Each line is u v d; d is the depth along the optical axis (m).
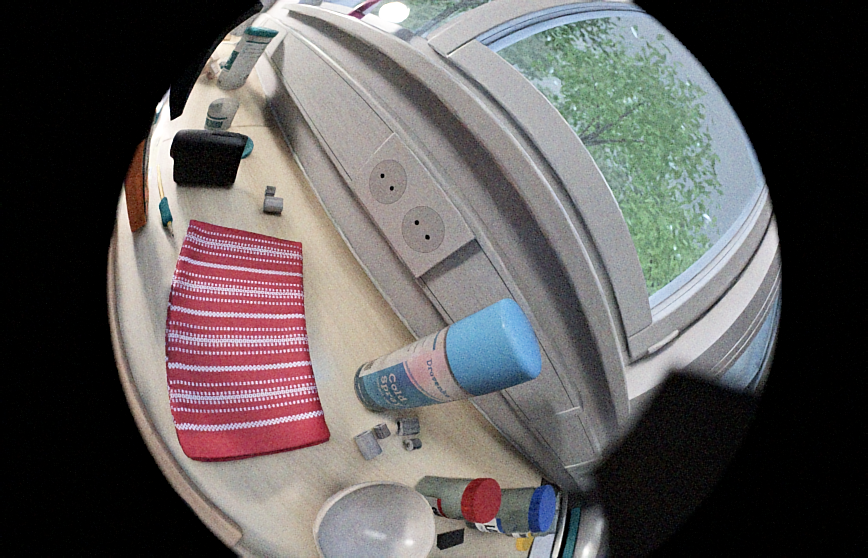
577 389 0.272
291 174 0.265
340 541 0.073
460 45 0.185
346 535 0.085
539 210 0.171
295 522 0.067
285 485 0.091
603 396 0.273
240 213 0.173
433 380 0.152
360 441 0.171
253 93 0.203
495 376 0.128
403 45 0.128
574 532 0.262
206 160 0.097
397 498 0.140
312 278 0.238
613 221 0.232
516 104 0.213
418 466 0.212
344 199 0.289
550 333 0.253
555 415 0.267
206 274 0.114
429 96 0.193
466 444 0.295
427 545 0.098
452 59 0.202
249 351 0.132
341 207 0.296
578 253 0.173
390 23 0.185
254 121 0.208
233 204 0.165
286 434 0.116
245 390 0.111
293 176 0.267
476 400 0.365
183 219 0.095
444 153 0.221
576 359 0.266
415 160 0.191
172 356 0.054
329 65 0.160
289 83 0.183
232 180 0.153
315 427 0.141
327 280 0.256
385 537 0.103
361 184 0.220
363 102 0.180
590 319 0.191
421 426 0.255
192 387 0.065
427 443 0.245
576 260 0.176
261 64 0.194
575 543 0.208
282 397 0.136
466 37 0.173
